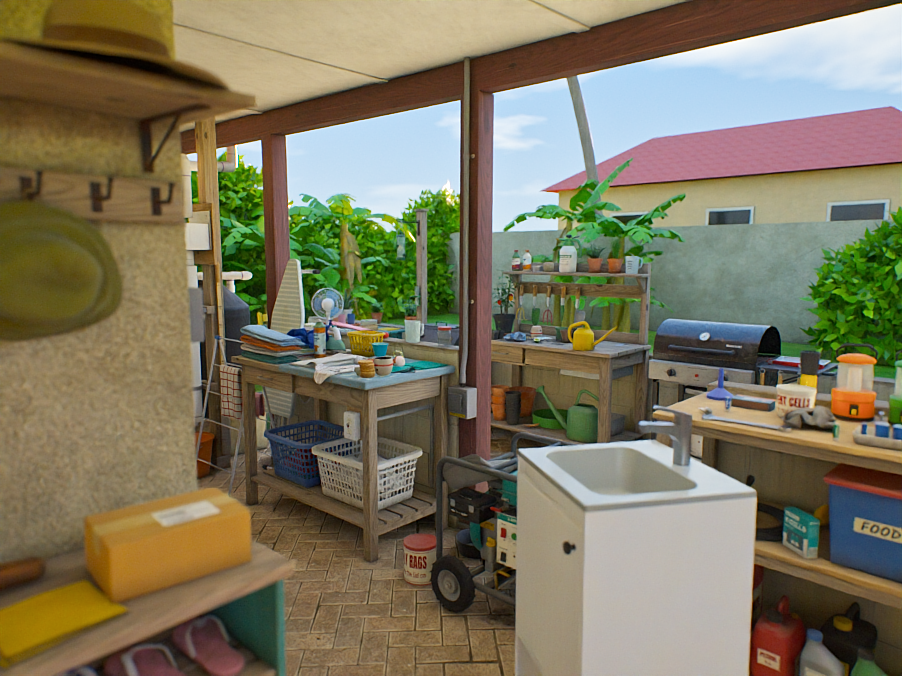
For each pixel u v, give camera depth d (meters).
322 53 3.098
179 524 1.189
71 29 1.017
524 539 1.928
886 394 3.637
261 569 1.233
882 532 1.827
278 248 4.442
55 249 1.142
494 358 4.768
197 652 1.330
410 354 3.613
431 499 3.451
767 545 2.036
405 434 3.699
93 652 1.008
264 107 4.257
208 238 4.152
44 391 1.267
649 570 1.589
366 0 2.452
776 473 2.385
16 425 1.238
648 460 1.897
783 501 2.378
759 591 2.296
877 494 1.813
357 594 2.834
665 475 1.809
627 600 1.584
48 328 1.218
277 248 4.436
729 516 1.624
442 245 15.339
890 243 8.708
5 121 1.188
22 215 1.164
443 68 3.290
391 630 2.575
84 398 1.318
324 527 3.515
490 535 2.799
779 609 2.133
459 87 3.231
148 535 1.144
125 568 1.119
